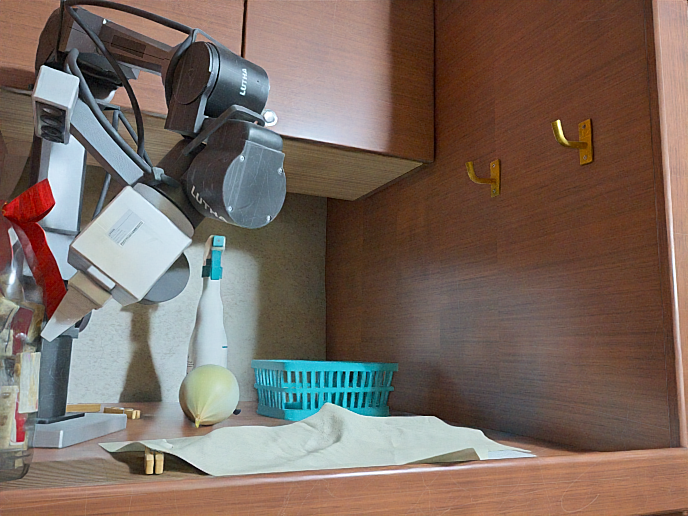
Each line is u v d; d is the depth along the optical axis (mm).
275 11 876
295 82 873
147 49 526
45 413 608
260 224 441
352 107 907
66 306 415
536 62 757
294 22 886
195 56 460
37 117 434
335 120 892
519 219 761
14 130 856
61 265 644
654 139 573
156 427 715
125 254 408
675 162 564
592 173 656
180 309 1147
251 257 1269
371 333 1117
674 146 567
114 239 406
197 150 464
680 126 575
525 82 773
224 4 844
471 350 829
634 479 467
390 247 1077
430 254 950
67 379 638
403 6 972
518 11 799
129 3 789
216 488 338
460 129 902
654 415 560
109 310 1072
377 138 918
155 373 1097
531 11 774
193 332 919
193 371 744
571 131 690
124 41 558
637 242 594
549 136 723
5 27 723
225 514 338
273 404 856
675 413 528
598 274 636
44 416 607
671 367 536
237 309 1215
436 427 657
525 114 768
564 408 664
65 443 557
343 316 1243
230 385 739
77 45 600
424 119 959
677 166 565
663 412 552
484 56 862
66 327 417
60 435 551
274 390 845
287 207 1367
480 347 811
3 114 798
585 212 660
